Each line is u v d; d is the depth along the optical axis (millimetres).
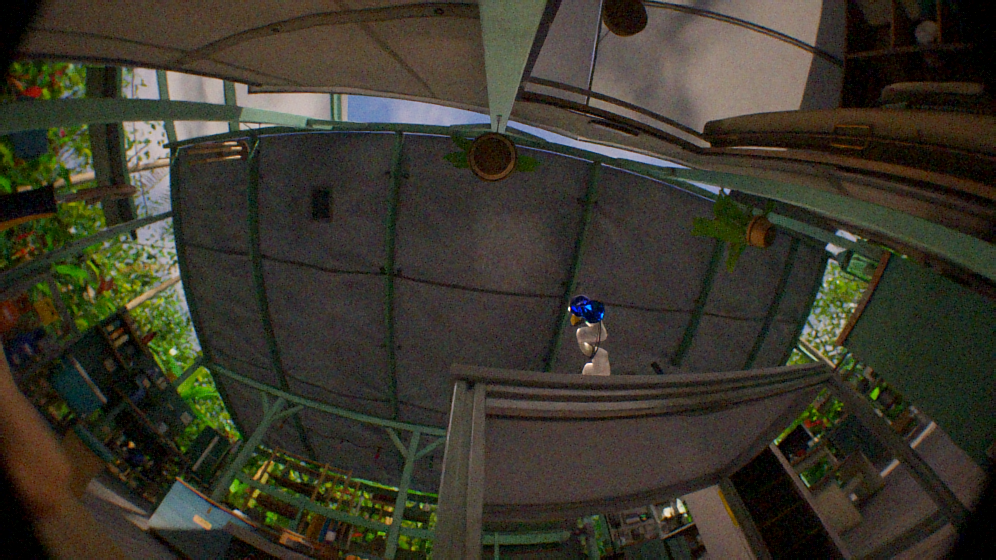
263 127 1728
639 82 1651
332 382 2708
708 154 1252
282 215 2142
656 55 1494
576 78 1774
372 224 2254
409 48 678
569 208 2312
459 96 1342
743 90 1260
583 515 604
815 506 417
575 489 562
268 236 2207
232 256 2217
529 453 439
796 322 2905
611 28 1207
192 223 2070
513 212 2256
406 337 2606
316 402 2709
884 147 288
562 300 2579
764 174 1084
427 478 3474
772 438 521
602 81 1791
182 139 1723
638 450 469
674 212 2308
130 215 1275
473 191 2193
